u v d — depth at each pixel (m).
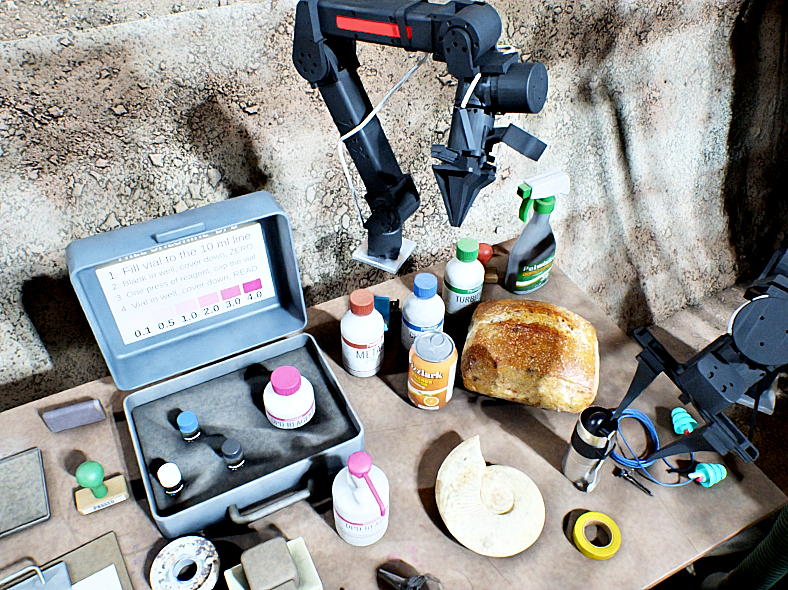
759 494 0.859
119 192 1.436
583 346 0.922
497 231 1.796
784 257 0.630
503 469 0.836
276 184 1.536
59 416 0.877
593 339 0.950
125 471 0.861
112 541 0.790
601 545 0.805
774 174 2.242
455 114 0.857
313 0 0.890
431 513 0.829
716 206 2.175
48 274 1.416
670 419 0.938
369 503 0.737
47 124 1.301
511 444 0.903
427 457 0.886
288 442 0.854
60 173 1.384
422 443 0.901
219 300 0.948
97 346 1.487
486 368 0.913
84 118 1.321
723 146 2.105
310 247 1.606
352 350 0.935
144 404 0.890
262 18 1.331
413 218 1.696
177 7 1.260
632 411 0.936
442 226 1.733
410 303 0.945
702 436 0.661
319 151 1.543
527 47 1.639
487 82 0.823
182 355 0.921
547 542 0.806
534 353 0.901
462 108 0.847
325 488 0.850
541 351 0.901
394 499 0.842
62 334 1.454
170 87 1.353
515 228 1.825
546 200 0.992
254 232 0.917
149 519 0.815
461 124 0.848
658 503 0.846
